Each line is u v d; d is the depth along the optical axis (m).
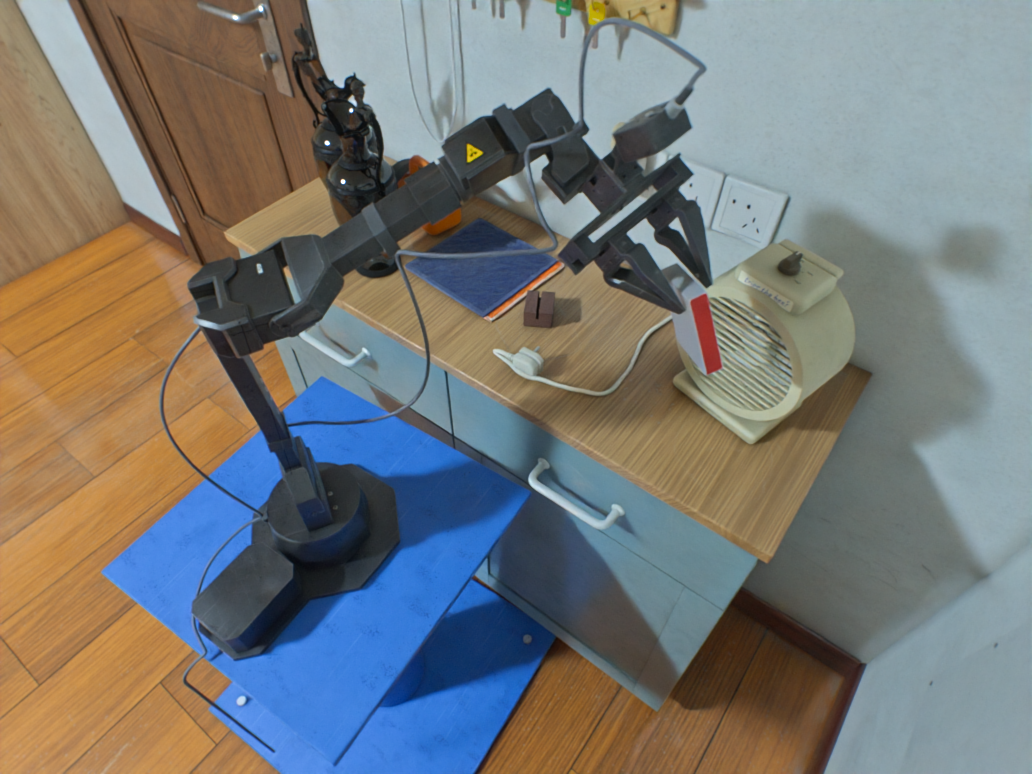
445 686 1.399
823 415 0.875
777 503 0.788
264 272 0.604
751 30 0.747
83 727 1.363
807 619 1.396
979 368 0.828
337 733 0.759
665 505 0.827
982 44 0.631
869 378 0.918
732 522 0.771
